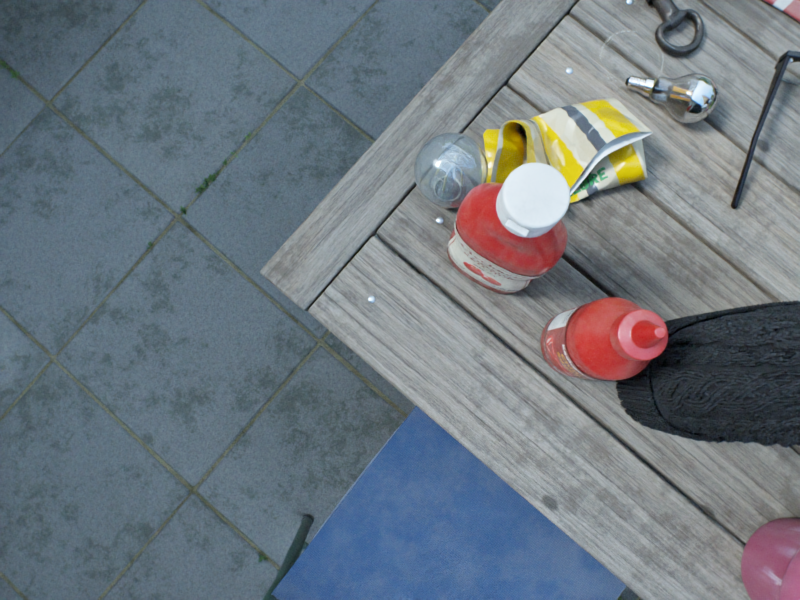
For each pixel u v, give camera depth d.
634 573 0.489
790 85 0.535
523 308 0.516
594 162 0.491
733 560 0.489
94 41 1.342
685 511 0.494
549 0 0.548
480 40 0.544
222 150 1.308
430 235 0.524
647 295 0.515
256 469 1.228
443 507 0.730
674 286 0.516
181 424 1.241
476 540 0.725
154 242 1.292
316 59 1.329
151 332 1.264
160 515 1.220
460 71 0.541
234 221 1.289
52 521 1.223
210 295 1.271
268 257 1.279
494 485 0.732
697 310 0.513
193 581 1.205
